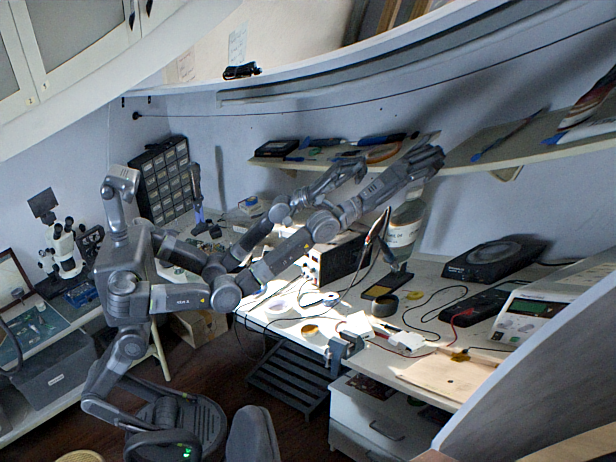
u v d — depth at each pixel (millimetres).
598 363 1149
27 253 2561
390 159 1504
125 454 1663
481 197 1498
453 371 1284
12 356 2189
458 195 1531
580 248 1433
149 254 1564
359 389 1717
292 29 2621
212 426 2092
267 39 2577
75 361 2674
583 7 1308
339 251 1649
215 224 2341
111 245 1527
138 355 1718
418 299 1530
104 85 2030
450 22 1139
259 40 2558
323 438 2143
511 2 1109
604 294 955
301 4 2588
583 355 1099
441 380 1276
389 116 1578
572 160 1374
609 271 1187
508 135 1347
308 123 1796
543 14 1086
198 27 2105
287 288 1815
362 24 2748
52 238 2111
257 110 1962
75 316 2253
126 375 2130
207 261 1692
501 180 1434
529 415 1222
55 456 2680
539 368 1070
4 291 2543
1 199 2350
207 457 2003
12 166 2293
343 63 1297
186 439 1559
